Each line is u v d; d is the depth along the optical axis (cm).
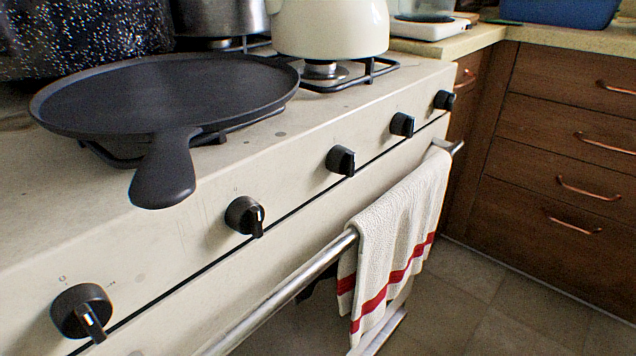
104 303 25.5
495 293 129.6
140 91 37.1
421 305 125.0
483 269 139.7
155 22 49.7
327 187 47.6
